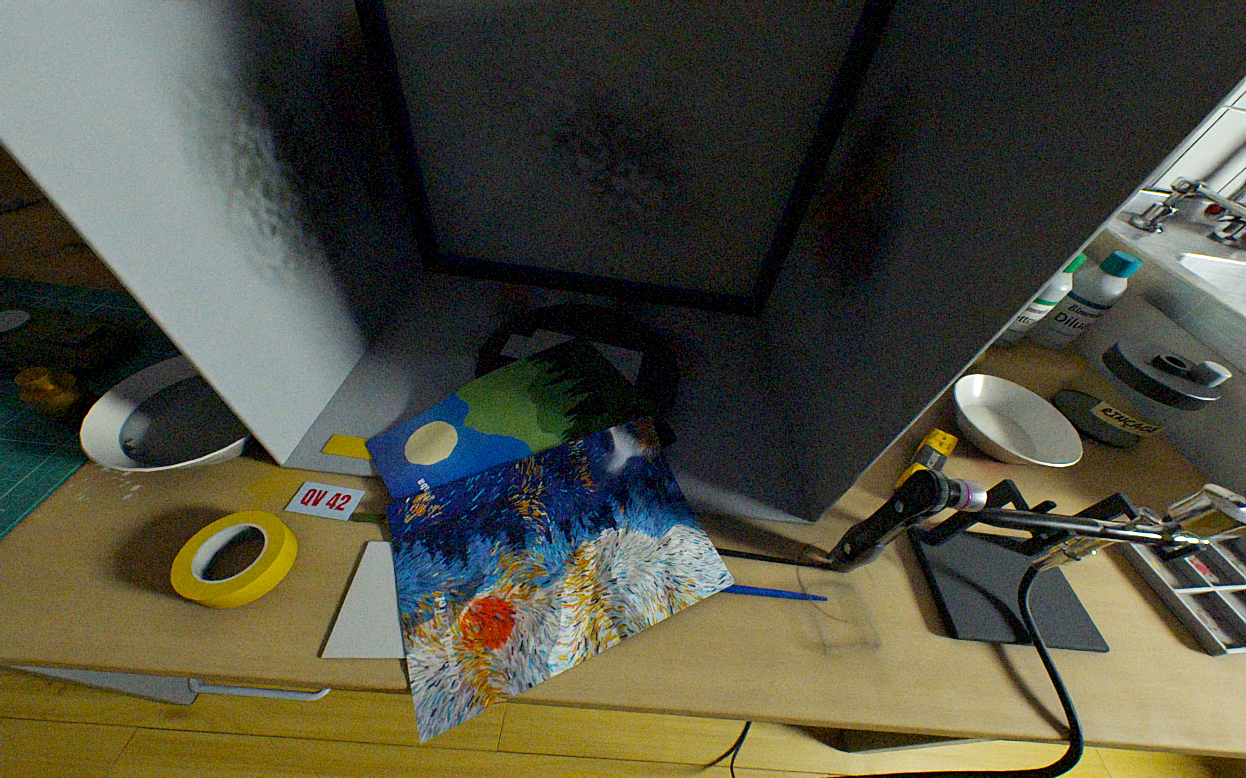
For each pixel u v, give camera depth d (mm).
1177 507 249
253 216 266
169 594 259
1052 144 184
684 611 291
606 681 258
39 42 164
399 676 247
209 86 230
